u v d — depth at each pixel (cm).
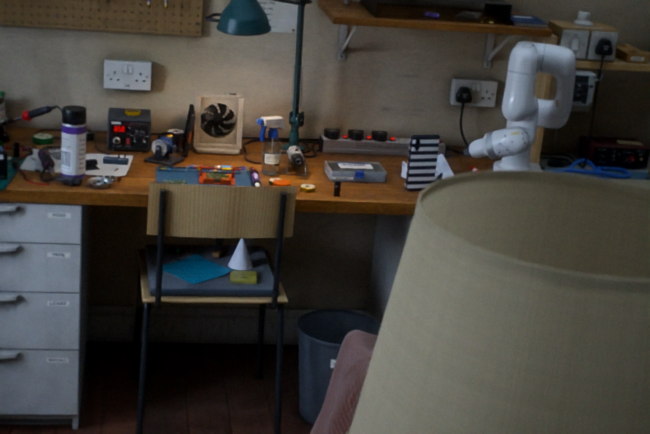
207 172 342.0
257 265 351.5
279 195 320.5
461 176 103.3
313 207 328.5
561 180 106.7
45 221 319.4
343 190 338.1
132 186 325.3
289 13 373.1
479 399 86.1
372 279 398.4
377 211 331.7
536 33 353.8
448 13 367.5
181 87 376.2
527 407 84.5
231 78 377.6
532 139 326.0
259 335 378.6
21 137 361.6
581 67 365.3
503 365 84.9
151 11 364.6
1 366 331.7
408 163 341.1
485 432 86.0
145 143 356.5
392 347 93.7
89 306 395.7
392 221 371.2
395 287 96.0
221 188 315.6
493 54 381.0
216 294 331.6
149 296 328.4
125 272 394.5
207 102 359.5
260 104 381.8
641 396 83.9
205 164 350.9
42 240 321.1
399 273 95.6
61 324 330.0
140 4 365.7
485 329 85.4
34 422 344.2
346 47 379.6
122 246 391.3
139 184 327.5
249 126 383.8
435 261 89.1
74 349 333.2
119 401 361.8
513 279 84.0
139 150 359.0
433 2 378.8
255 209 320.1
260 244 398.1
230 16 316.9
